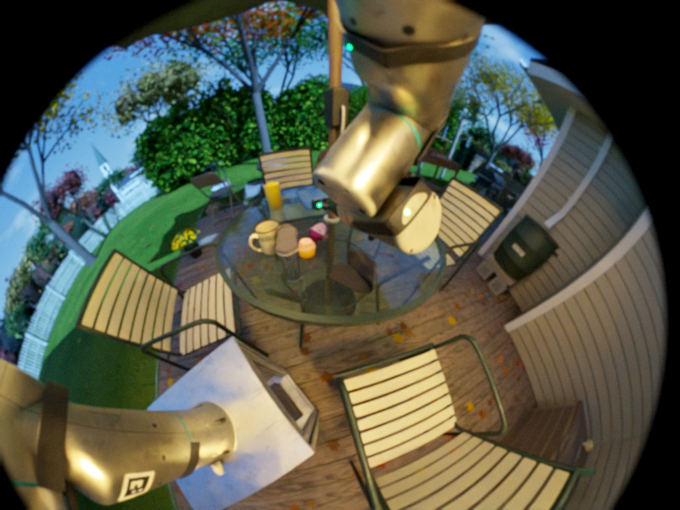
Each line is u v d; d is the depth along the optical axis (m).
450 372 0.976
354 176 0.124
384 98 0.065
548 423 0.380
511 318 1.158
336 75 0.134
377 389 0.589
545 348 0.665
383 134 0.095
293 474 0.733
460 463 0.310
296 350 1.095
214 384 0.323
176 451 0.135
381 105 0.077
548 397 0.584
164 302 0.690
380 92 0.056
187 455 0.151
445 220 0.914
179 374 1.003
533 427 0.485
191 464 0.152
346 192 0.141
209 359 0.350
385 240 0.213
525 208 0.738
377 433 0.522
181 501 0.539
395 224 0.163
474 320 1.162
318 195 0.730
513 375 0.889
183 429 0.171
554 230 0.511
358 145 0.106
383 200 0.156
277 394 0.738
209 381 0.326
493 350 1.019
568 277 0.503
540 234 0.558
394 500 0.288
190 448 0.162
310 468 0.753
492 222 0.600
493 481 0.176
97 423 0.057
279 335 1.147
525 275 0.894
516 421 0.699
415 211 0.151
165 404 0.291
